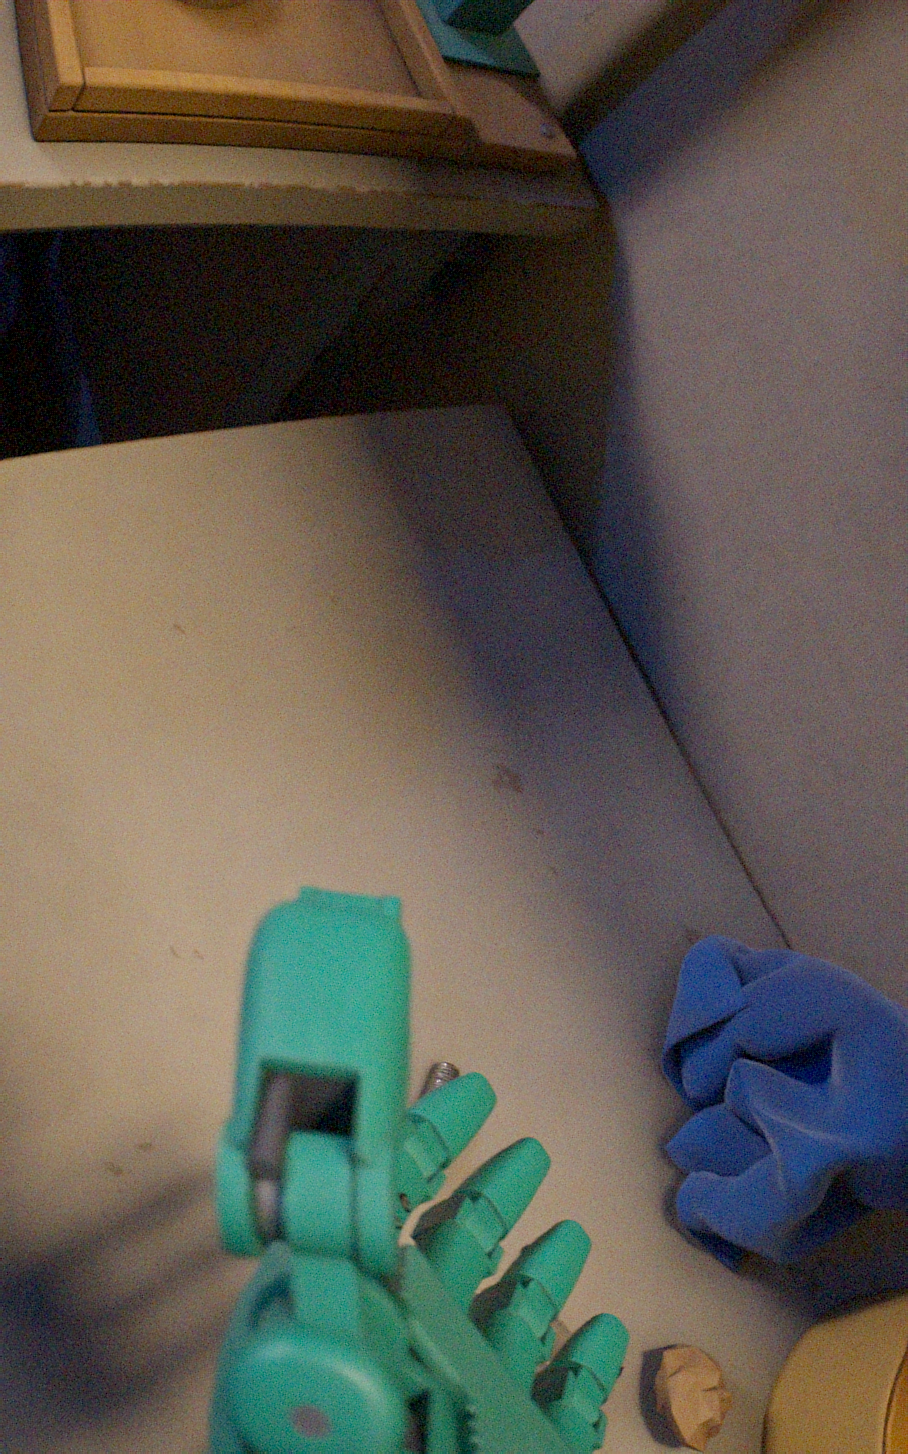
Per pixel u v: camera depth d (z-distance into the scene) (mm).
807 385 525
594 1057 456
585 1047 456
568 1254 218
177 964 341
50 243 917
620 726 559
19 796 320
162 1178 298
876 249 494
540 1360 185
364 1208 92
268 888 383
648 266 556
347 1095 104
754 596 561
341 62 418
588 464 598
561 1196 410
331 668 448
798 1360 435
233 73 366
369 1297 102
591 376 586
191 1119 317
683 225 541
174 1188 299
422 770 461
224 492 441
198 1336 275
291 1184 91
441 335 638
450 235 545
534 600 554
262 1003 106
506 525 561
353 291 559
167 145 347
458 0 473
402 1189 176
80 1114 287
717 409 551
